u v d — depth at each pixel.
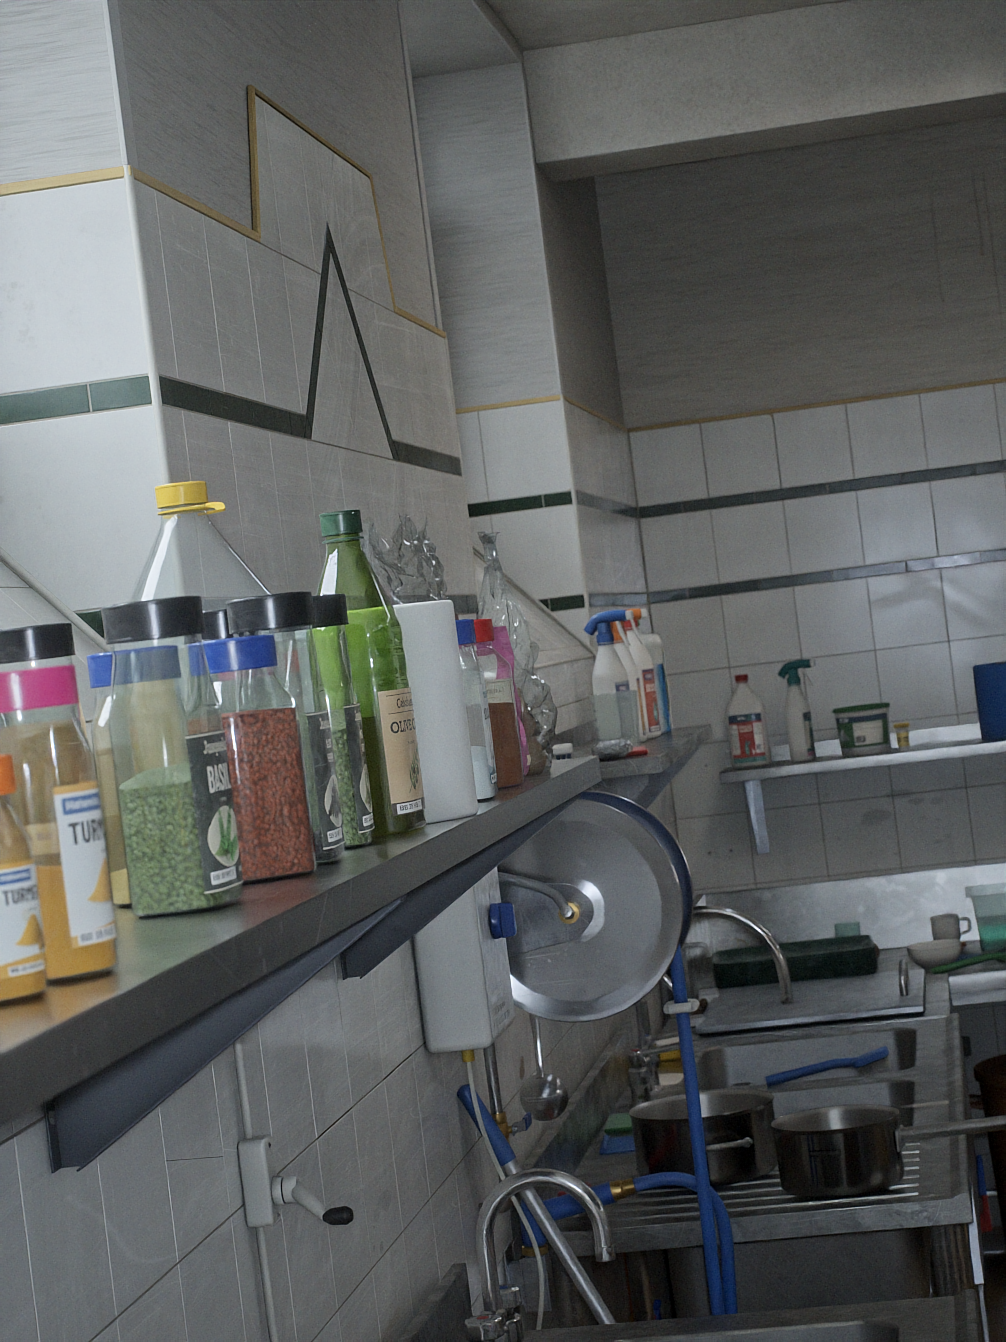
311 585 3.550
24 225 2.952
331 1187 3.275
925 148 7.565
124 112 2.950
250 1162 2.883
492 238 6.381
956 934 7.470
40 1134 2.303
